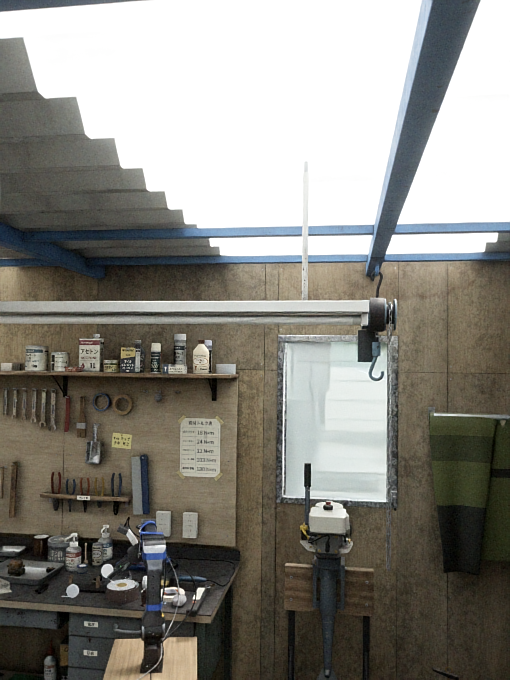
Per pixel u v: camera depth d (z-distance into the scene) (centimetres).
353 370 298.8
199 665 236.1
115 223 220.4
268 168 167.2
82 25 91.0
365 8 85.7
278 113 125.9
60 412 311.8
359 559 290.7
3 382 317.2
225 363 304.3
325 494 298.1
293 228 219.0
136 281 313.0
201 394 301.0
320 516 236.5
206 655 239.2
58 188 178.6
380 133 141.8
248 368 302.4
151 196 194.3
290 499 296.1
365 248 268.1
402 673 285.7
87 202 198.4
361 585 263.1
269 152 147.7
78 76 110.4
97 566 286.5
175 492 301.0
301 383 302.7
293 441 302.1
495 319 285.6
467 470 270.1
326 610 254.5
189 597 250.5
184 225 235.7
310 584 266.4
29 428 314.0
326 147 145.3
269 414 299.9
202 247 278.0
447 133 139.9
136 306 160.3
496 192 179.7
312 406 301.2
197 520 298.0
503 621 279.9
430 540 286.1
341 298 296.9
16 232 230.1
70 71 110.1
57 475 310.7
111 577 239.5
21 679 301.0
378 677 287.2
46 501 311.0
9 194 183.2
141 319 162.3
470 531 267.3
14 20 90.6
